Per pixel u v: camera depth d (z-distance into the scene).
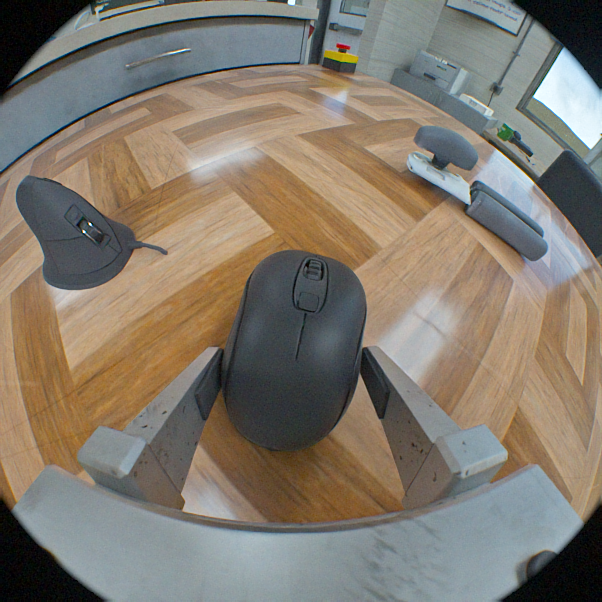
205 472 0.083
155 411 0.052
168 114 0.225
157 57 0.264
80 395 0.085
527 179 0.330
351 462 0.093
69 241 0.090
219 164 0.175
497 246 0.182
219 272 0.129
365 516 0.080
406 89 1.218
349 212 0.164
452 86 0.997
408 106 0.355
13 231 0.120
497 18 0.512
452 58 1.012
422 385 0.114
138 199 0.149
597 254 0.448
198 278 0.126
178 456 0.051
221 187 0.161
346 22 1.379
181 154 0.179
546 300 0.164
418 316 0.133
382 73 1.166
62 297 0.106
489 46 0.733
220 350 0.097
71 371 0.089
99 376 0.092
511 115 0.996
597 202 0.364
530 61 0.594
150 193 0.152
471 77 1.004
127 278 0.119
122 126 0.210
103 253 0.106
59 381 0.084
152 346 0.105
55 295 0.105
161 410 0.053
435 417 0.050
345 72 0.439
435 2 0.658
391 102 0.344
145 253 0.128
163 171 0.166
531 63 0.599
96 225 0.097
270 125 0.219
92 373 0.092
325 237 0.150
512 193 0.259
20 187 0.064
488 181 0.252
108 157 0.174
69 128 0.220
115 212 0.141
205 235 0.139
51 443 0.067
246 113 0.232
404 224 0.168
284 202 0.161
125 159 0.173
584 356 0.141
